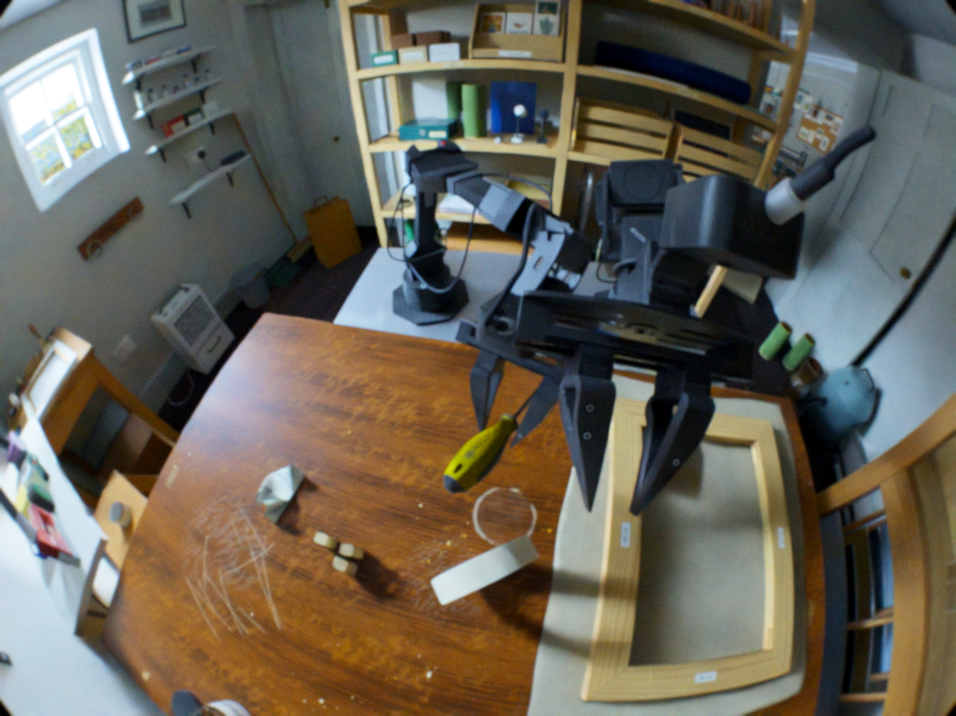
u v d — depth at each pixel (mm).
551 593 316
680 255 131
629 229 185
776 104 2574
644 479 175
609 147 1189
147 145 988
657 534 350
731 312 1903
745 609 264
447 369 524
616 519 352
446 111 1562
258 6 1075
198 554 315
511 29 961
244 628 264
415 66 1046
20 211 383
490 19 952
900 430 757
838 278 1239
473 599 315
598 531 360
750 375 159
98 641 171
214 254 1739
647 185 183
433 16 1129
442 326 803
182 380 1590
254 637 260
